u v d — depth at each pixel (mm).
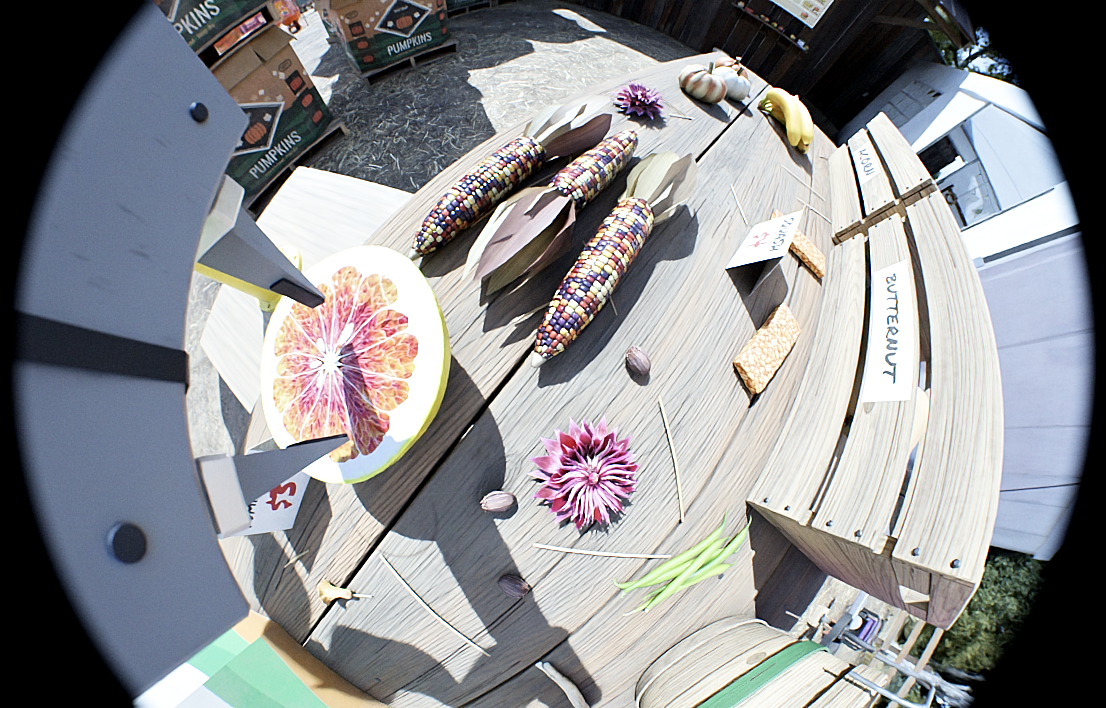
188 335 877
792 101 244
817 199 304
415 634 157
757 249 215
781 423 224
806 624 981
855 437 129
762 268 250
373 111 1278
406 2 738
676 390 217
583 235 230
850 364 169
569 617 177
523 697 150
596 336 217
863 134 217
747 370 212
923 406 139
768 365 216
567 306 183
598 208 237
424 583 171
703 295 234
